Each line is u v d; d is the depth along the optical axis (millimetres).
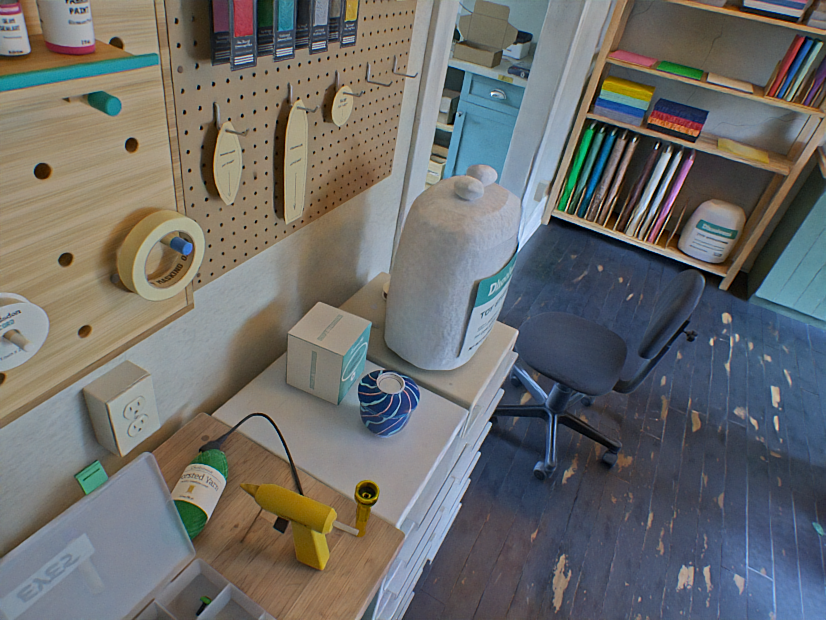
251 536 774
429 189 1035
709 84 2862
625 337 2768
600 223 3528
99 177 578
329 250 1192
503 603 1601
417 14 1117
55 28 428
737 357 2775
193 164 710
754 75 3070
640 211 3368
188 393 942
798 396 2594
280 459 884
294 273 1098
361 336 1011
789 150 3112
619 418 2292
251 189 836
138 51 560
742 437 2312
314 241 1117
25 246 537
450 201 985
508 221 993
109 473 843
